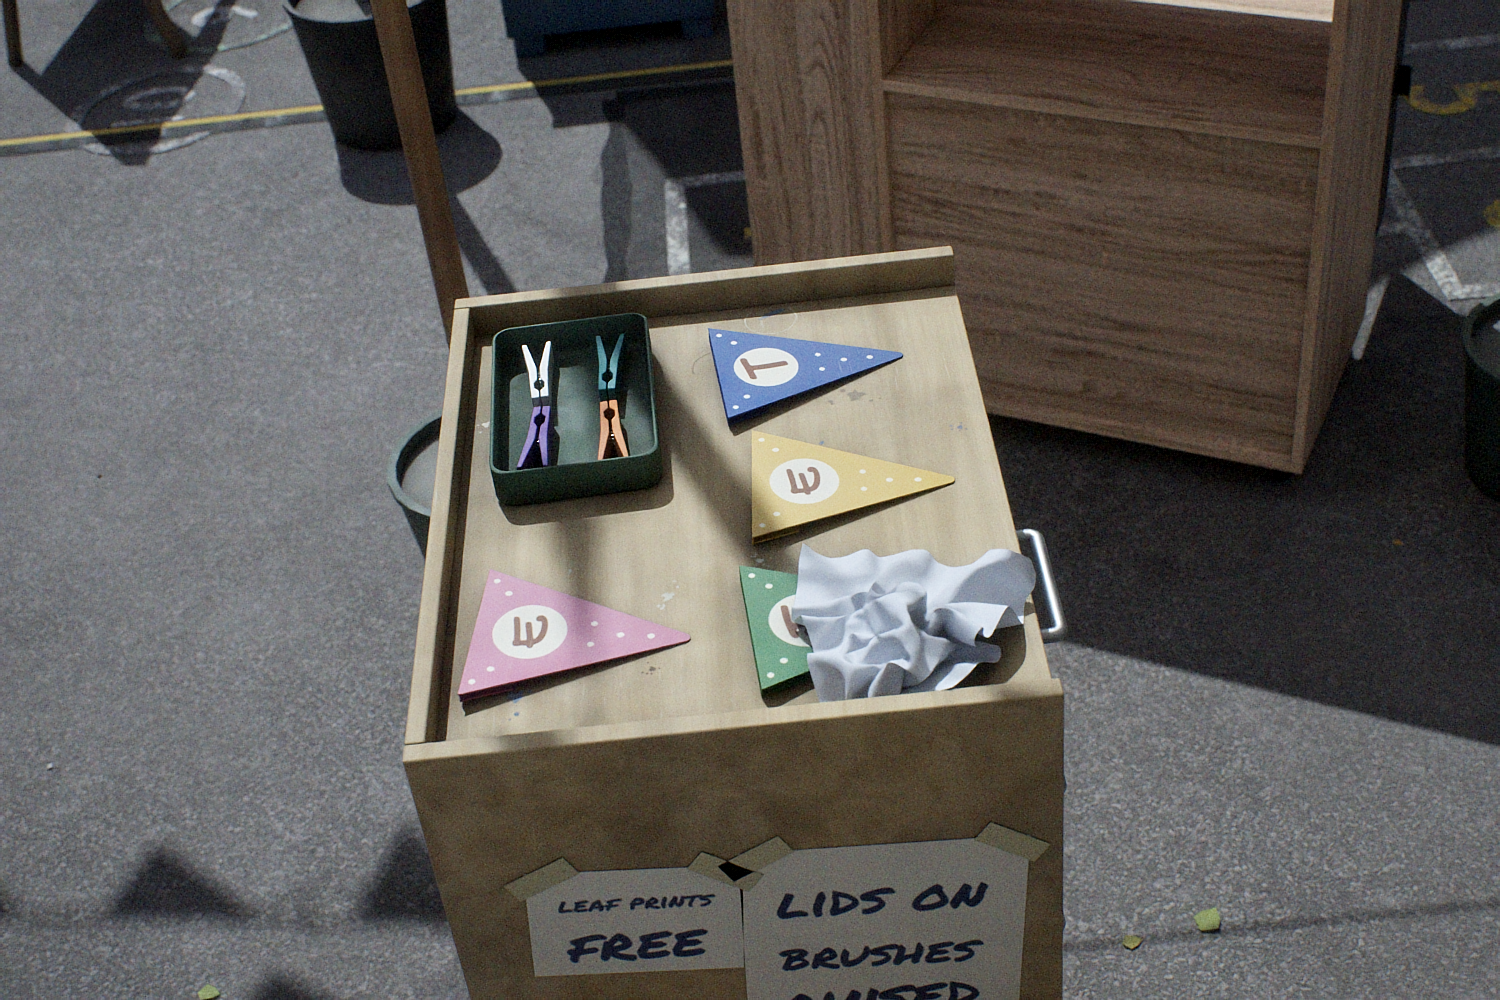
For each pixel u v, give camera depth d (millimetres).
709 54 4003
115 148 3928
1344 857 2274
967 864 1388
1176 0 2728
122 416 3205
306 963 2300
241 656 2725
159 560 2906
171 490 3037
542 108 3892
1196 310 2649
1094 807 2368
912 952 1443
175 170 3839
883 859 1381
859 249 2815
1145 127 2519
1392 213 3307
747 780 1327
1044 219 2667
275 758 2565
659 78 3929
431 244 2444
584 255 3451
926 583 1427
